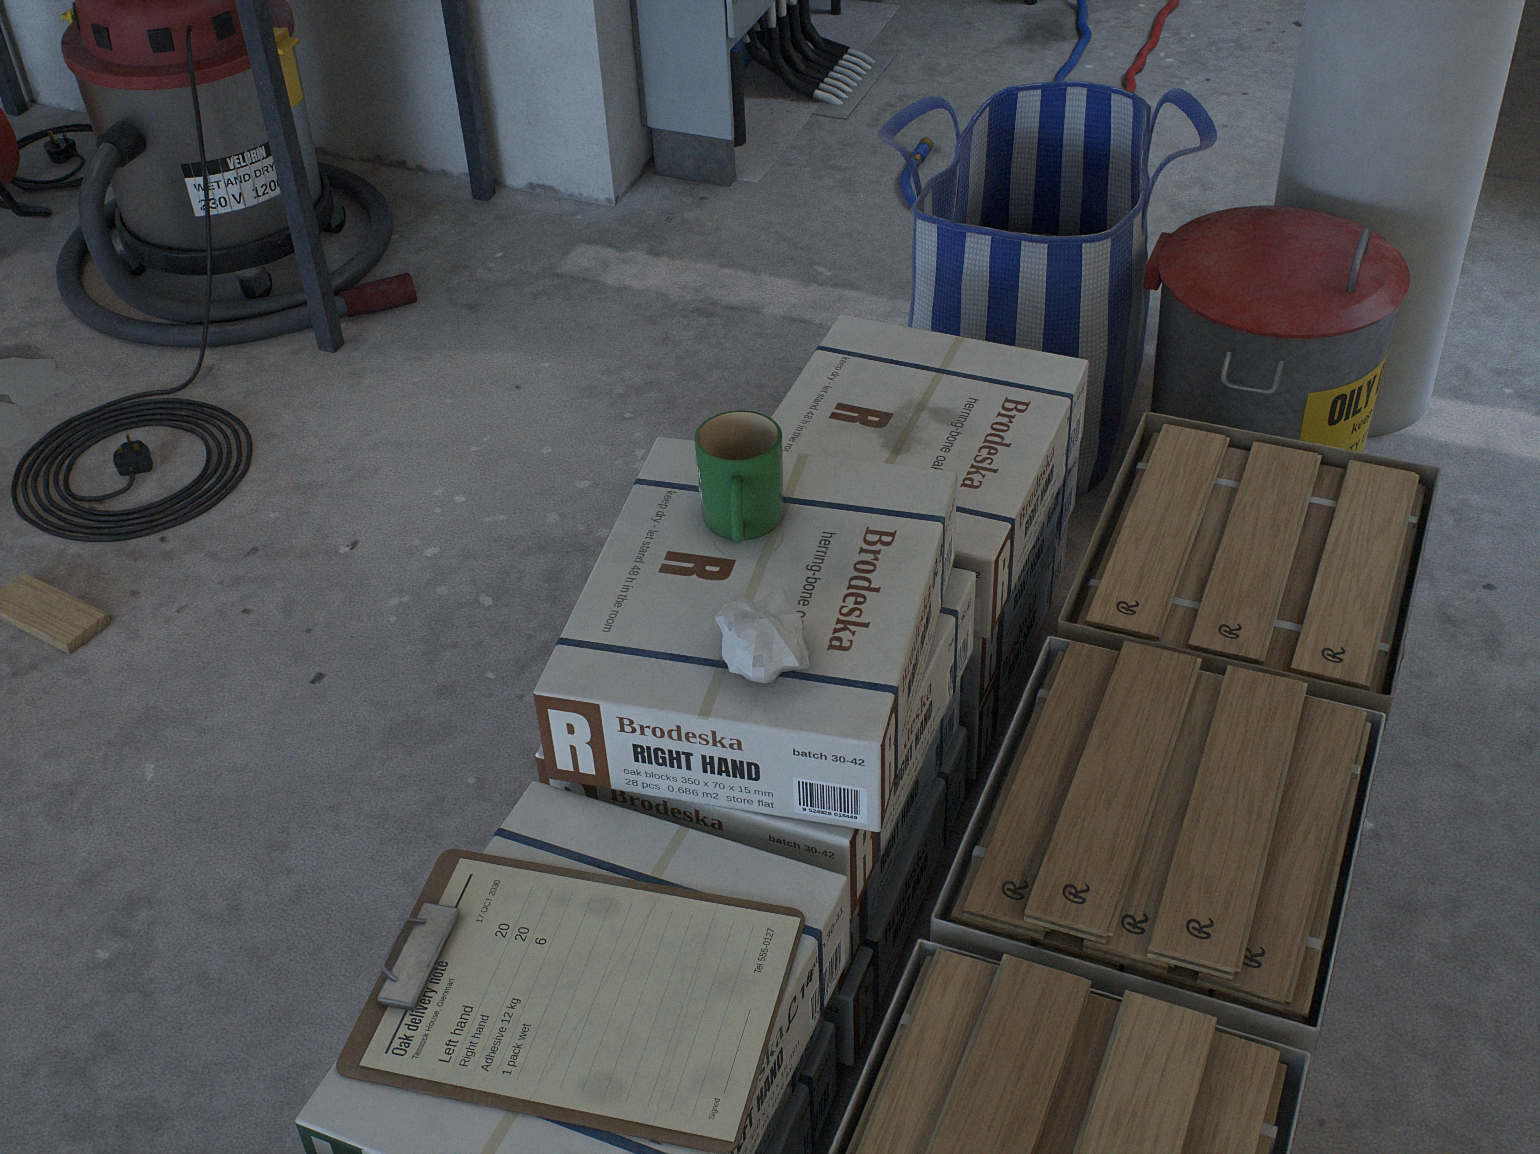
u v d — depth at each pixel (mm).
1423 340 2493
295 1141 1805
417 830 2102
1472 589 2334
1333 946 1552
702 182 3198
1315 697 1767
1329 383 2188
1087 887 1568
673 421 2675
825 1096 1724
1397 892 1978
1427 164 2306
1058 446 2040
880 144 3276
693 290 2939
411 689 2276
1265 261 2220
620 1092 1396
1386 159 2307
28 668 2334
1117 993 1553
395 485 2588
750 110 3388
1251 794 1640
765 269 2978
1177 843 1602
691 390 2732
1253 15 3604
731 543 1714
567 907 1532
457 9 2956
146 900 2041
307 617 2385
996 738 2173
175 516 2546
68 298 2942
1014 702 2216
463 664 2306
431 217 3147
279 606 2404
